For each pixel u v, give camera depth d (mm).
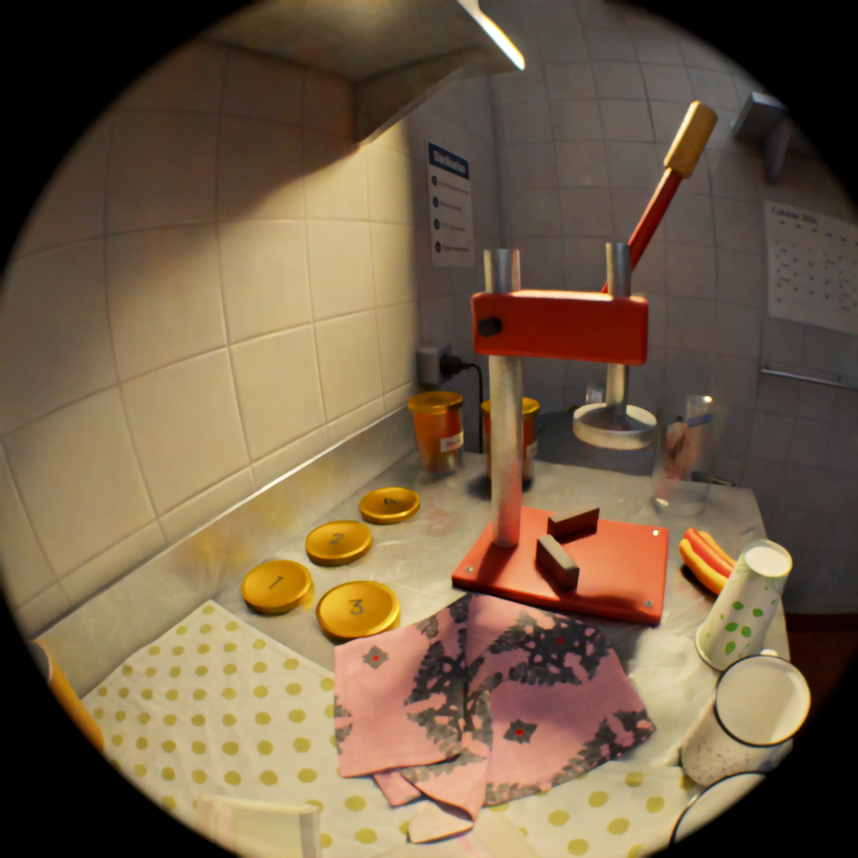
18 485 220
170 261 353
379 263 688
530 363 1282
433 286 861
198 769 214
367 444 699
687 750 205
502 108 1007
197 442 425
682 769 202
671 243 964
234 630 386
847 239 654
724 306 952
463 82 848
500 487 473
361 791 224
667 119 810
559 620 372
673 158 307
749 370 973
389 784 229
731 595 289
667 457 849
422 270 814
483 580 448
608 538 496
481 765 236
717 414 1062
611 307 343
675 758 216
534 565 464
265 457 524
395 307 750
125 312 318
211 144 349
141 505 359
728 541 467
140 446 356
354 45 387
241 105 362
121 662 300
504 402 436
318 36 342
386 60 451
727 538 473
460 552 521
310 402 591
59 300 244
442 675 317
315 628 401
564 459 876
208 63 288
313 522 597
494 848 164
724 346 990
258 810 180
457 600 406
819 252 730
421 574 484
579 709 283
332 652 370
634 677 310
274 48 344
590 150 958
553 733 264
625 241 1023
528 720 281
